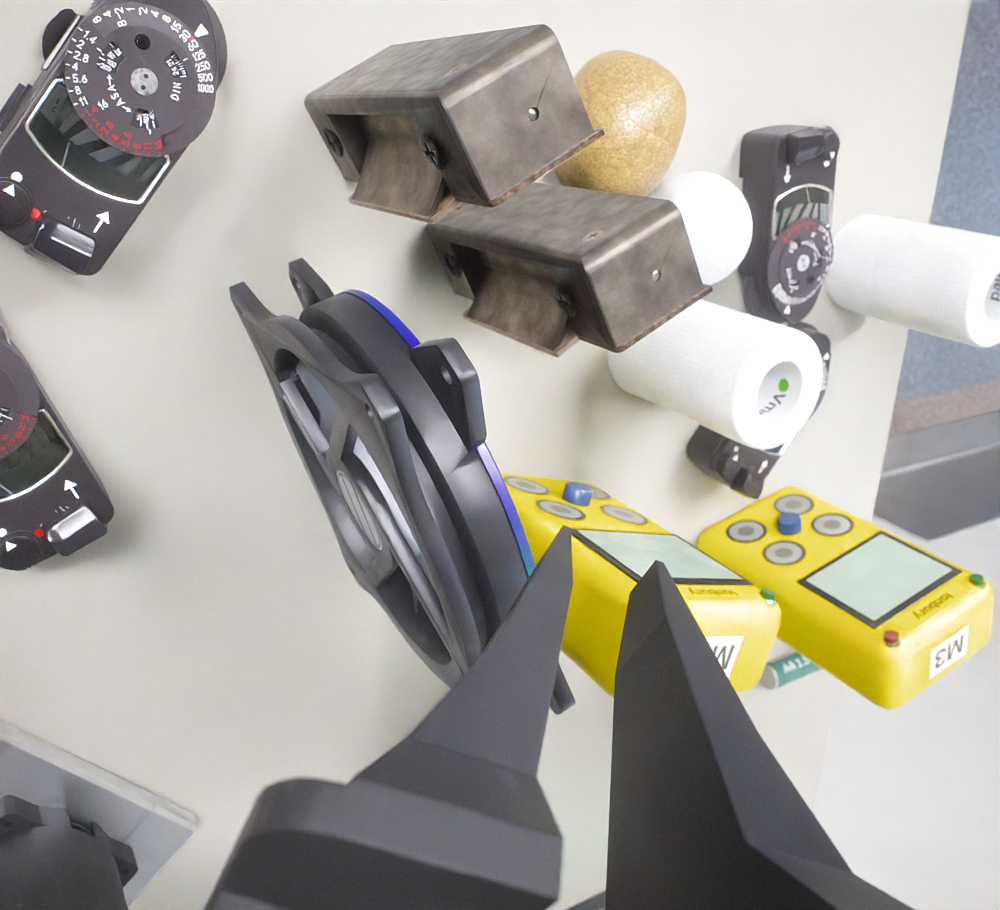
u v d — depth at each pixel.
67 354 0.274
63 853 0.293
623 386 0.382
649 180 0.307
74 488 0.268
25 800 0.305
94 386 0.281
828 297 0.437
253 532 0.326
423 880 0.086
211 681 0.338
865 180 0.423
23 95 0.241
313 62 0.282
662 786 0.140
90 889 0.285
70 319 0.271
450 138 0.212
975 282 0.368
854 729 1.201
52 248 0.238
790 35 0.372
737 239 0.338
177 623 0.323
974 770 1.136
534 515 0.327
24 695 0.303
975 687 1.294
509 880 0.086
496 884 0.086
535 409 0.371
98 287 0.272
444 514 0.230
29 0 0.240
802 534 0.425
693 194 0.334
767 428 0.334
